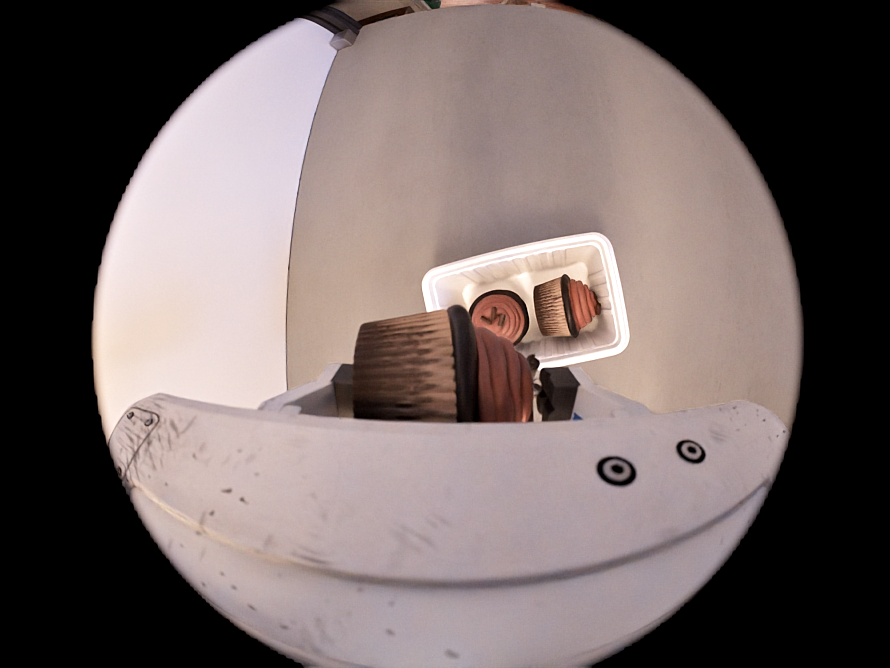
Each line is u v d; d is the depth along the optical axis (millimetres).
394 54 374
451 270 314
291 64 326
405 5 752
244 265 388
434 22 342
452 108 363
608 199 321
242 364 408
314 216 449
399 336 100
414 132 384
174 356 291
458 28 334
